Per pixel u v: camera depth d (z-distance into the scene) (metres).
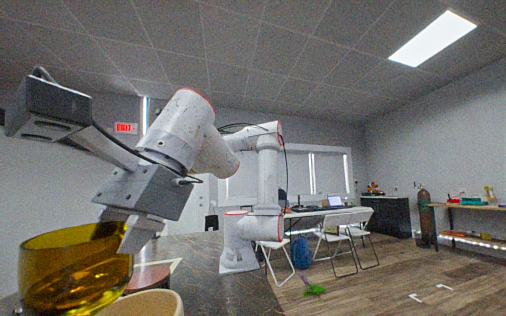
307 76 2.289
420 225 2.831
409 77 2.388
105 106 2.460
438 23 1.596
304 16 1.497
